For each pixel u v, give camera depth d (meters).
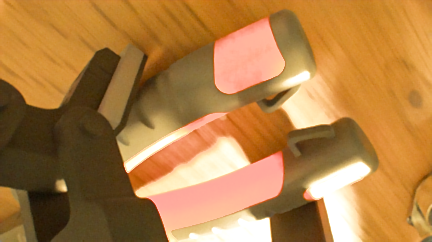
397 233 0.182
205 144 0.152
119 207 0.070
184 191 0.150
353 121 0.124
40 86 0.137
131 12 0.121
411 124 0.146
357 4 0.120
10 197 0.169
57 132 0.080
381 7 0.120
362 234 0.182
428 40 0.126
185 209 0.143
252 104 0.141
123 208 0.070
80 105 0.092
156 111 0.112
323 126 0.122
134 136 0.118
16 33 0.126
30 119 0.080
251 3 0.120
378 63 0.131
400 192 0.166
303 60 0.098
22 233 0.160
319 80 0.135
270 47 0.098
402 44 0.127
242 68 0.101
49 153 0.079
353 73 0.133
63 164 0.077
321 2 0.119
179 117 0.112
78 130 0.081
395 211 0.173
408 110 0.142
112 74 0.108
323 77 0.134
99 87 0.101
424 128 0.147
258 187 0.131
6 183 0.082
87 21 0.123
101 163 0.079
